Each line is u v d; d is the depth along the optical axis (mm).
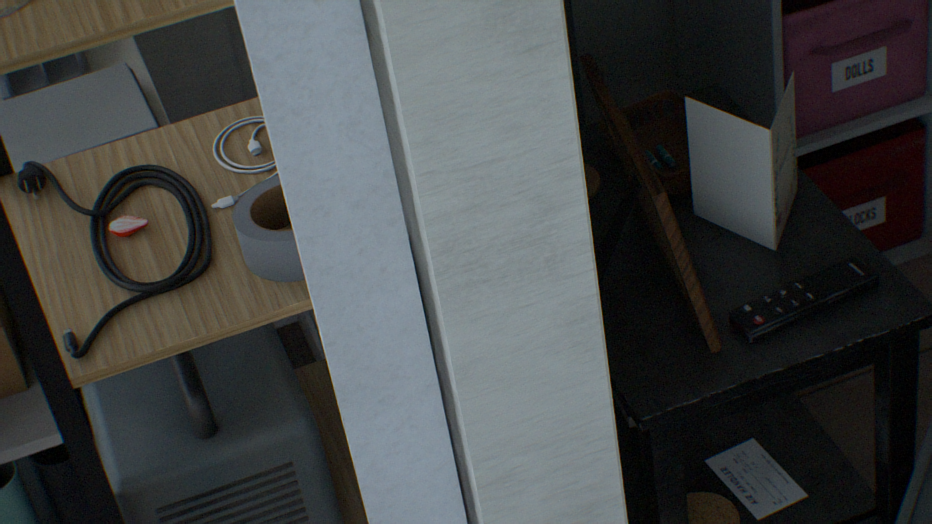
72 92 2035
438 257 1516
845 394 2571
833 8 2473
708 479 2270
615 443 1721
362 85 1414
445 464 1684
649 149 2268
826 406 2557
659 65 2866
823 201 2130
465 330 1573
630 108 2278
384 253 1517
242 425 1698
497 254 1537
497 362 1608
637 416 1881
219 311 1578
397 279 1537
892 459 2084
